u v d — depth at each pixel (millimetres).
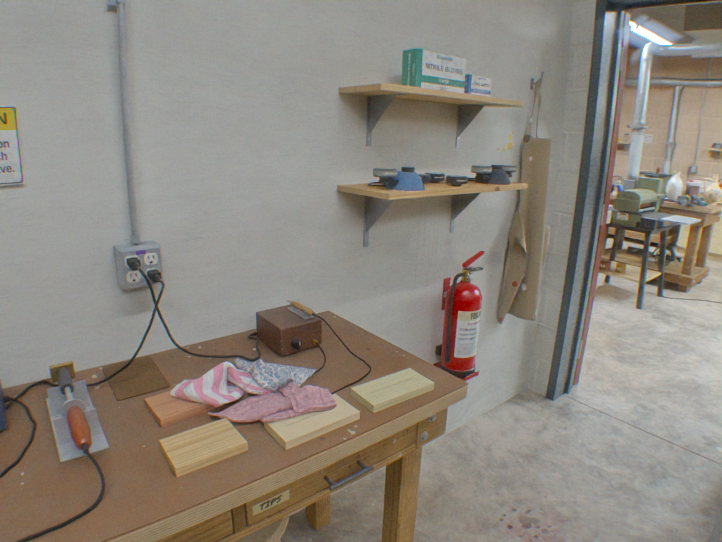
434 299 1938
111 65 1029
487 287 2157
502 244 2155
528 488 1864
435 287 1924
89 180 1059
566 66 2175
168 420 938
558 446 2132
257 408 977
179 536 762
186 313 1287
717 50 3693
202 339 1335
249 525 857
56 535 642
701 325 3572
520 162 2102
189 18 1110
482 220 2019
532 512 1733
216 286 1326
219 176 1258
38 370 1073
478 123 1862
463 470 1978
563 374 2523
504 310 2190
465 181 1537
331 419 953
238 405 1016
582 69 2129
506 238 2164
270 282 1434
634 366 2906
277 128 1331
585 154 2185
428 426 1134
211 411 996
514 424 2310
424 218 1791
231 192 1290
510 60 1902
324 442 908
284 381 1053
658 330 3477
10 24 882
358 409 1024
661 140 6468
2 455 801
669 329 3495
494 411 2425
